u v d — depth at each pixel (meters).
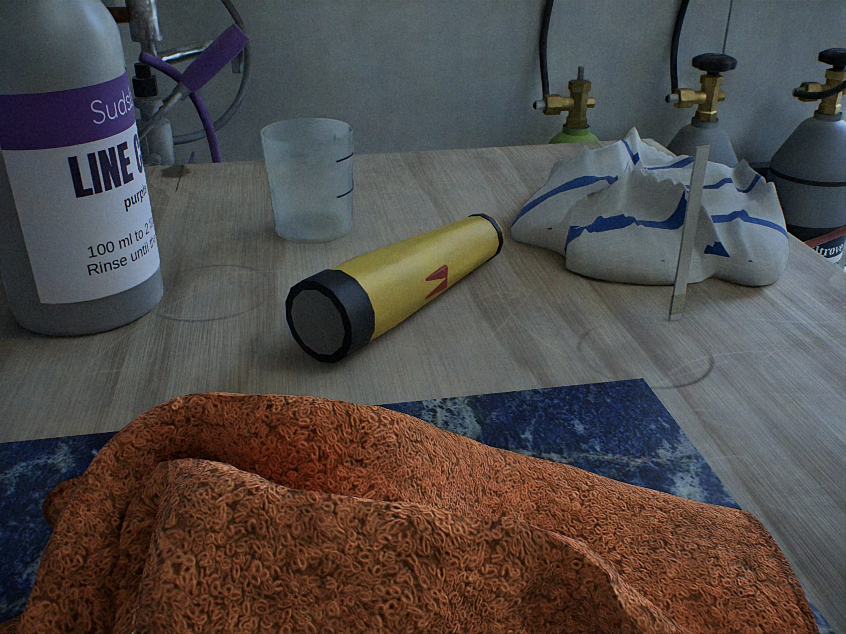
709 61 1.222
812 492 0.322
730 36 1.339
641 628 0.188
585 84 1.212
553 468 0.284
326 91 1.271
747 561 0.263
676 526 0.273
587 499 0.277
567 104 1.227
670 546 0.265
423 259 0.435
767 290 0.476
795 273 0.496
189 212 0.590
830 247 1.357
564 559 0.196
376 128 1.312
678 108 1.383
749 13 1.326
